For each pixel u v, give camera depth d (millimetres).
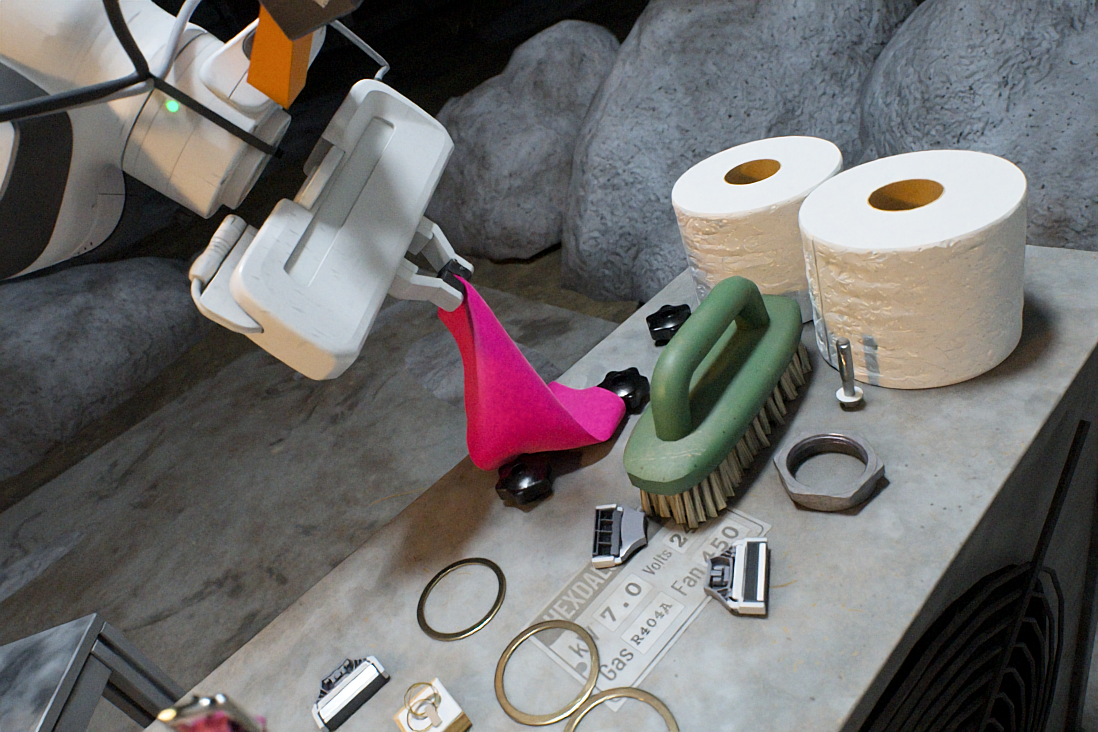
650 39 1965
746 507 402
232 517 1900
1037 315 445
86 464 2460
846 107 1825
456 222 2766
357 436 2011
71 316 2789
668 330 542
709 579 365
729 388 416
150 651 1588
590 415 494
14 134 324
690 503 394
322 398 2261
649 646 353
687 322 408
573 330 2073
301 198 387
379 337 2476
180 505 2037
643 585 383
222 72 354
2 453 2600
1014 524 425
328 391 2285
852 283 407
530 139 2553
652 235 1920
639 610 372
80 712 718
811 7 1826
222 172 363
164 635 1615
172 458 2282
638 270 1954
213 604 1643
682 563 386
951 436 393
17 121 322
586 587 395
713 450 386
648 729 321
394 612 429
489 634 392
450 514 482
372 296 393
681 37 1925
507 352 449
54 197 347
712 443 388
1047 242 1264
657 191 1927
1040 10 1331
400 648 406
